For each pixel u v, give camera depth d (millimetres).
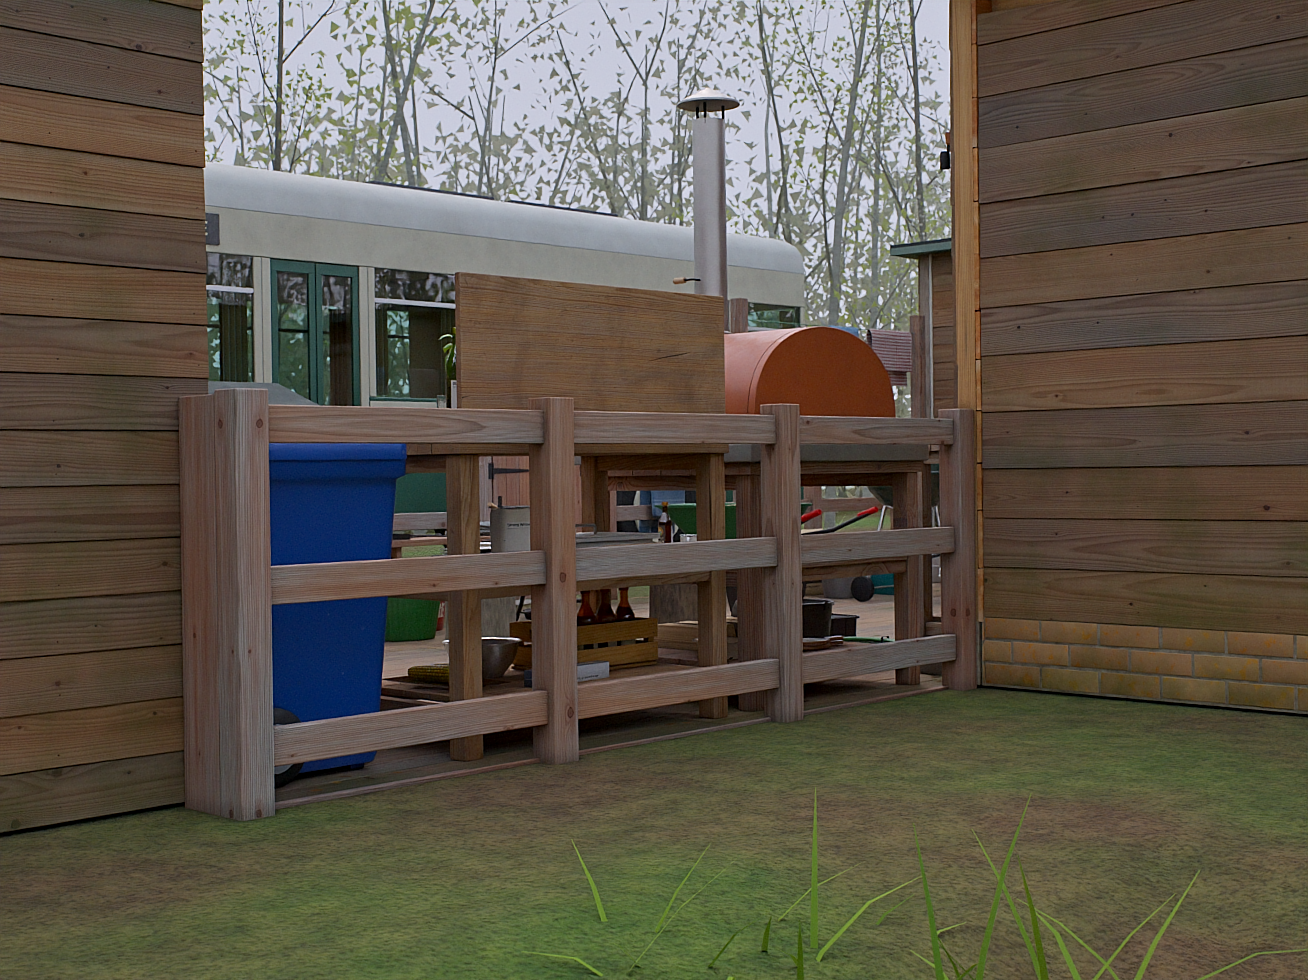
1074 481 5830
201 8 4152
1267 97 5337
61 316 3890
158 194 4071
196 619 4054
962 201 6117
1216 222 5461
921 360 12122
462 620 4629
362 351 11880
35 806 3841
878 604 9775
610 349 5021
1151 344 5620
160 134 4073
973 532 6092
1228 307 5437
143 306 4039
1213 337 5471
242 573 3936
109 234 3979
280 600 4039
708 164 6155
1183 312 5543
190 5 4130
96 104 3957
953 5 6129
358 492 4466
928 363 12314
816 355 5807
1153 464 5622
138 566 4028
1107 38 5718
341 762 4466
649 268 13940
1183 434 5550
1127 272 5678
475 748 4655
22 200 3827
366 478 4478
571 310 4909
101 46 3967
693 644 6070
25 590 3827
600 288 4993
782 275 15156
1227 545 5453
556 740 4639
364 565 4214
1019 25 5947
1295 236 5285
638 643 5402
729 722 5287
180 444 4091
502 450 4716
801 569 5396
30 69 3840
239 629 3931
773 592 5364
